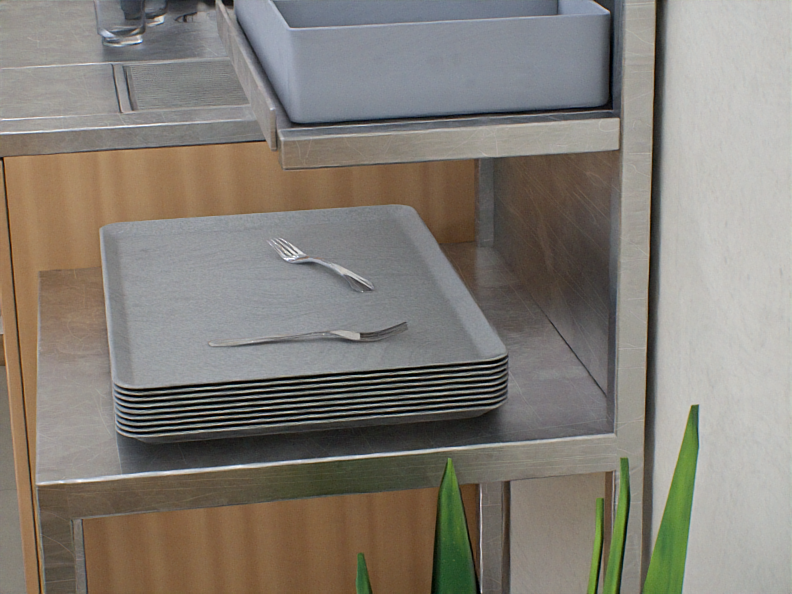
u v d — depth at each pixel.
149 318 1.925
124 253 2.134
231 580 2.474
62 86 2.469
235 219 2.223
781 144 1.400
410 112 1.671
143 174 2.283
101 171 2.273
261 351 1.829
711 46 1.538
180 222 2.213
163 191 2.293
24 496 2.390
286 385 1.748
